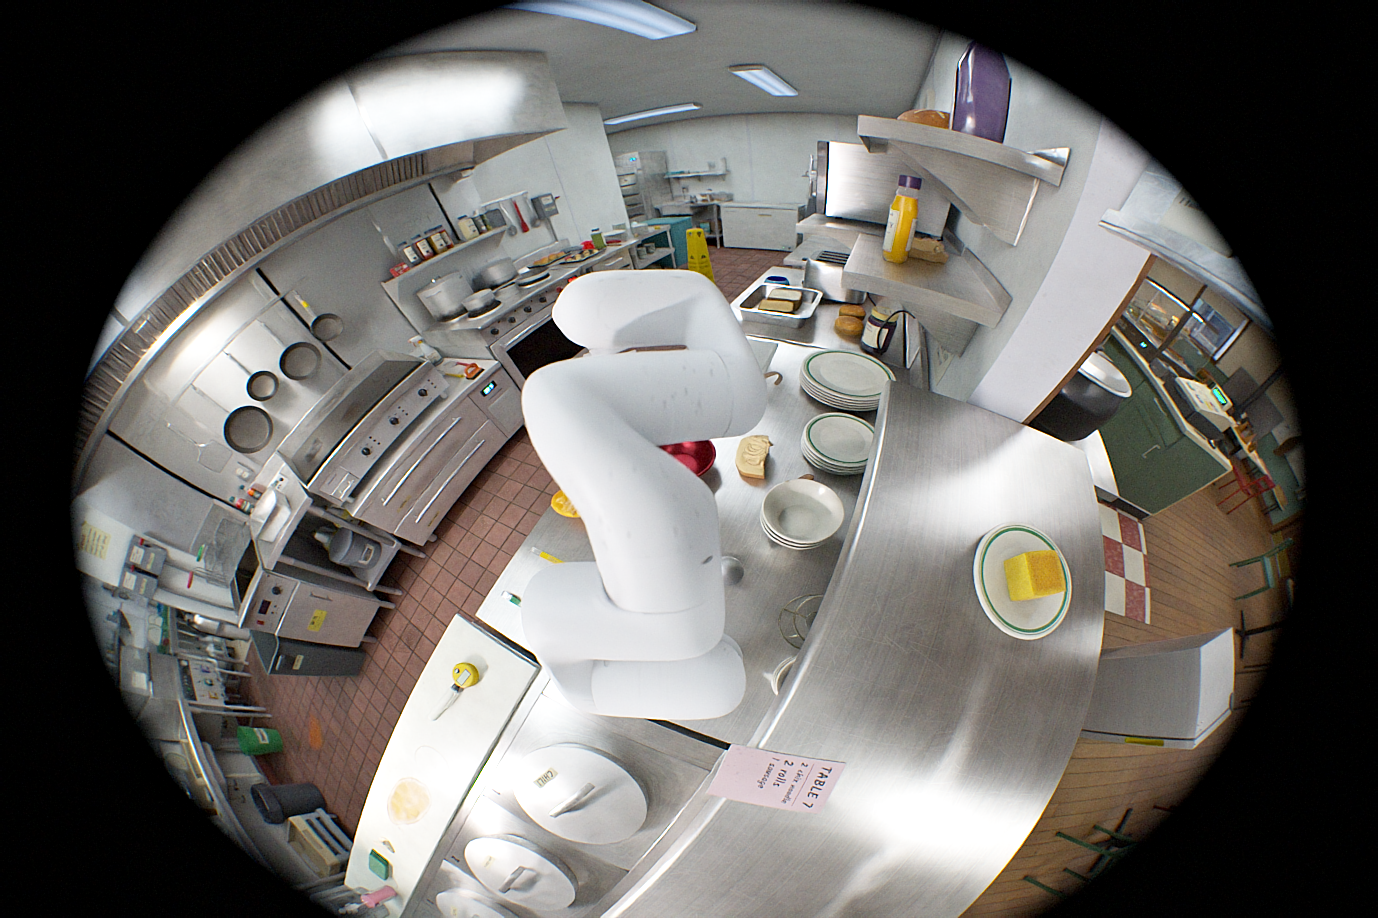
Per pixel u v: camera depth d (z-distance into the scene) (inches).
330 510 53.70
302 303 32.53
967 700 9.13
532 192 62.73
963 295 13.85
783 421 30.71
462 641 21.80
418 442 54.08
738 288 119.95
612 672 10.02
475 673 19.85
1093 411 17.92
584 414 6.55
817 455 25.72
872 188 20.55
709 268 93.62
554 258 76.91
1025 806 4.80
